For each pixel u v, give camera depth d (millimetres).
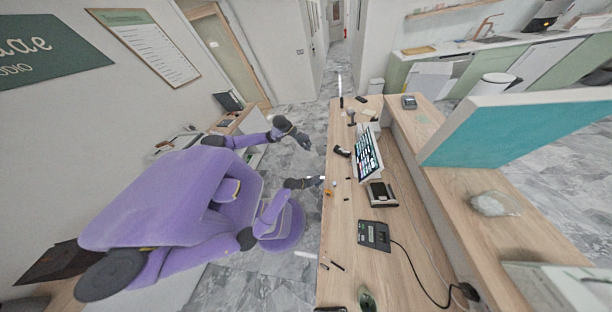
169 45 1287
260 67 2766
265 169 2005
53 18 764
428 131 655
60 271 615
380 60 2438
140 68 1103
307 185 632
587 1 1668
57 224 766
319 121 2652
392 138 1086
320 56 4166
